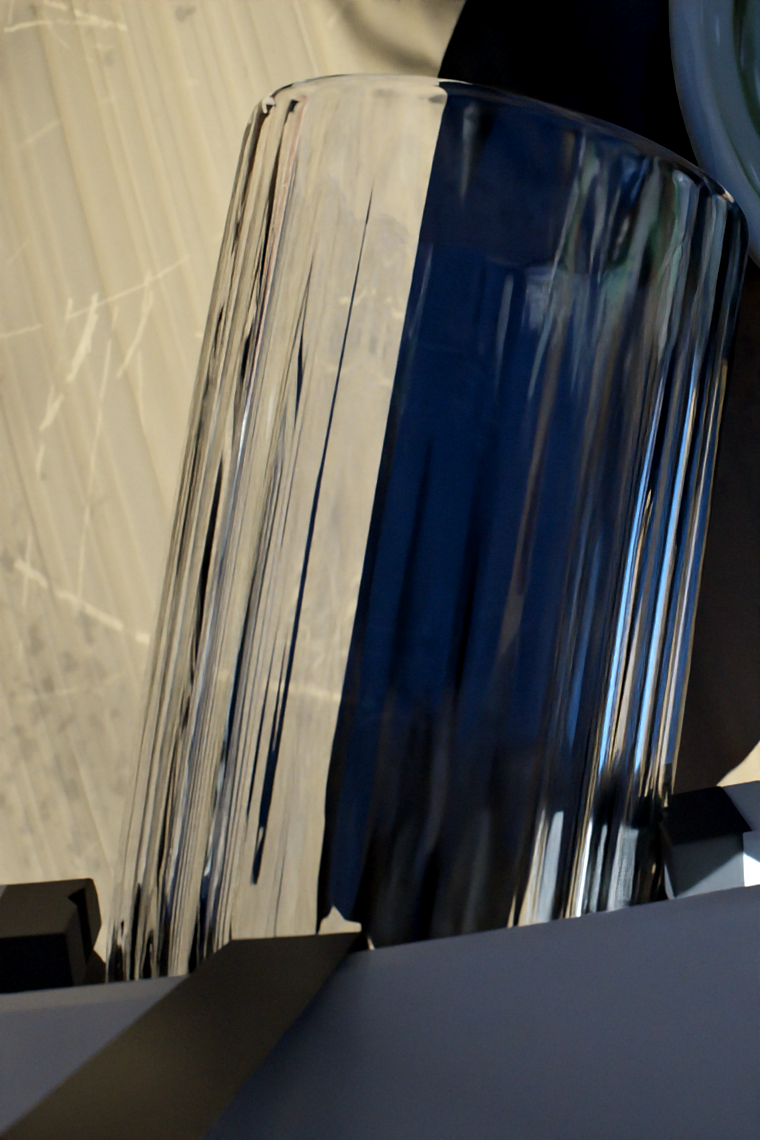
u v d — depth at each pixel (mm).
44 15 203
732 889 117
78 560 190
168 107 204
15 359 193
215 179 203
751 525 207
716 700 202
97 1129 64
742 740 201
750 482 209
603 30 218
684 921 110
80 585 189
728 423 210
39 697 185
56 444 192
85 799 184
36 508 190
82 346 195
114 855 183
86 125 201
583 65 216
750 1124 84
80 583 189
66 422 193
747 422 210
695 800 161
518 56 214
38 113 200
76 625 188
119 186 200
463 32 213
